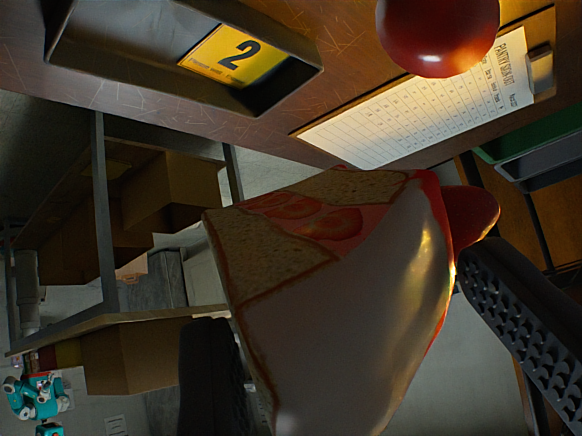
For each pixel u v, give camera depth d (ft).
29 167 5.932
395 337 0.284
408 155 2.056
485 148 2.750
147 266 11.819
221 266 0.298
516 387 7.547
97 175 4.268
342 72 1.256
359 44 1.129
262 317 0.242
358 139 1.742
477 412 8.041
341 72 1.255
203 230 11.412
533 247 7.240
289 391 0.223
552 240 6.988
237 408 0.237
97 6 0.785
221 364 0.261
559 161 3.356
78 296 12.107
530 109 1.778
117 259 7.510
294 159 1.856
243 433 0.231
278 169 8.299
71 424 10.572
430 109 1.582
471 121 1.767
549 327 0.223
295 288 0.250
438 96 1.486
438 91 1.448
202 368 0.258
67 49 0.842
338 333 0.235
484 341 8.106
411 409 9.095
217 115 1.360
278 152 1.749
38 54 0.882
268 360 0.221
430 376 8.861
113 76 0.913
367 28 1.064
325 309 0.238
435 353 8.833
